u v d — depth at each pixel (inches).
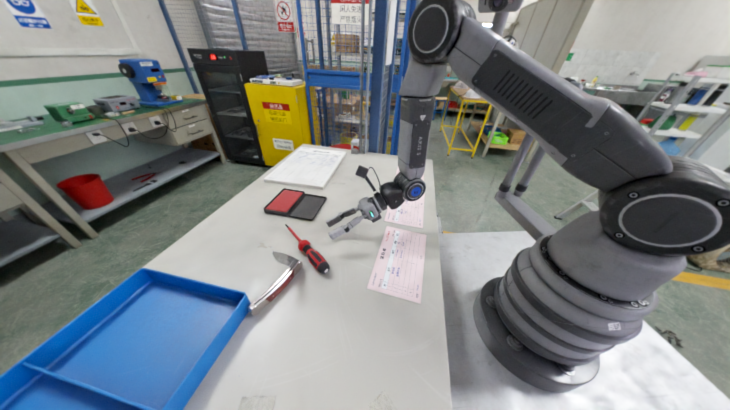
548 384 14.06
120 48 79.51
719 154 98.32
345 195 26.72
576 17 104.86
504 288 15.80
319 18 80.29
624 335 11.35
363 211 18.31
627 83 183.00
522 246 25.69
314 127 100.32
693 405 14.35
